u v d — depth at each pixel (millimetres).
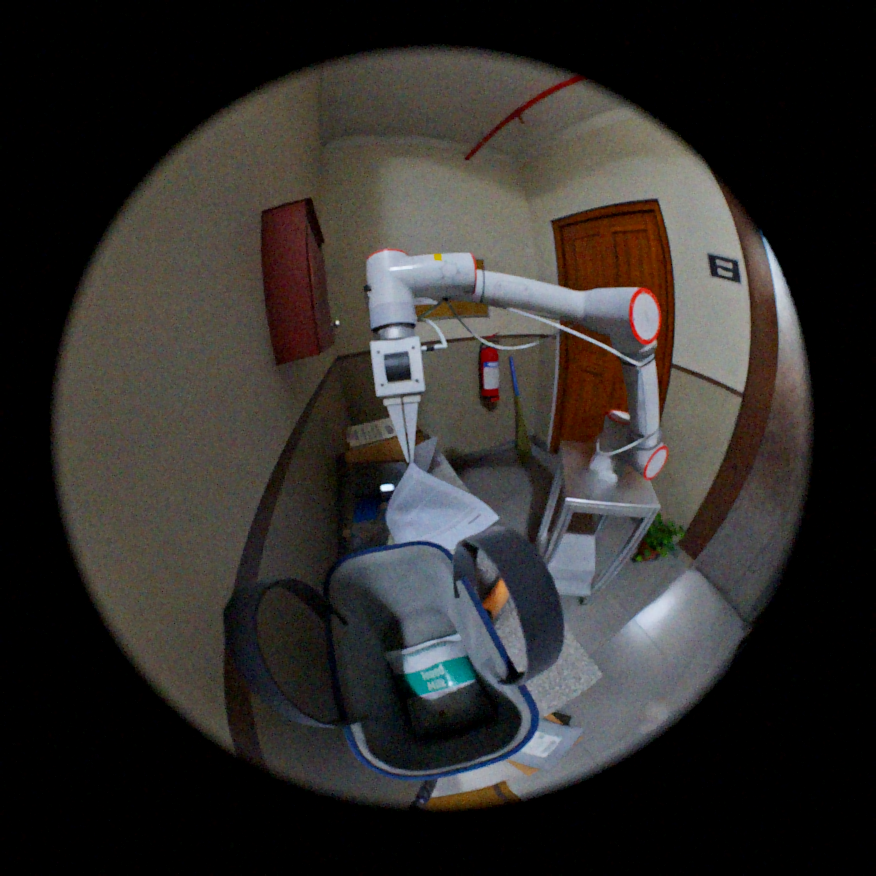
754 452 309
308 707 87
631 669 369
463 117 554
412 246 1295
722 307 366
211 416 152
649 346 328
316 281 352
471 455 2122
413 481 430
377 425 777
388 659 234
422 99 359
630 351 360
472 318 1636
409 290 347
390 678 201
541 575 86
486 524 432
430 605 315
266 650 103
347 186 952
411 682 191
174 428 99
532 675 70
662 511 956
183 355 111
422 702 158
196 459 121
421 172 1026
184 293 98
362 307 1381
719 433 555
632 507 536
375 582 248
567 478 711
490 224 1346
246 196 146
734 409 443
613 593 808
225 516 142
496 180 1161
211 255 123
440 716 138
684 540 741
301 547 285
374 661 193
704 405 639
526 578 86
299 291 311
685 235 367
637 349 344
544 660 70
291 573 223
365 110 406
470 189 1172
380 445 676
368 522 538
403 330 352
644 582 772
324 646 202
